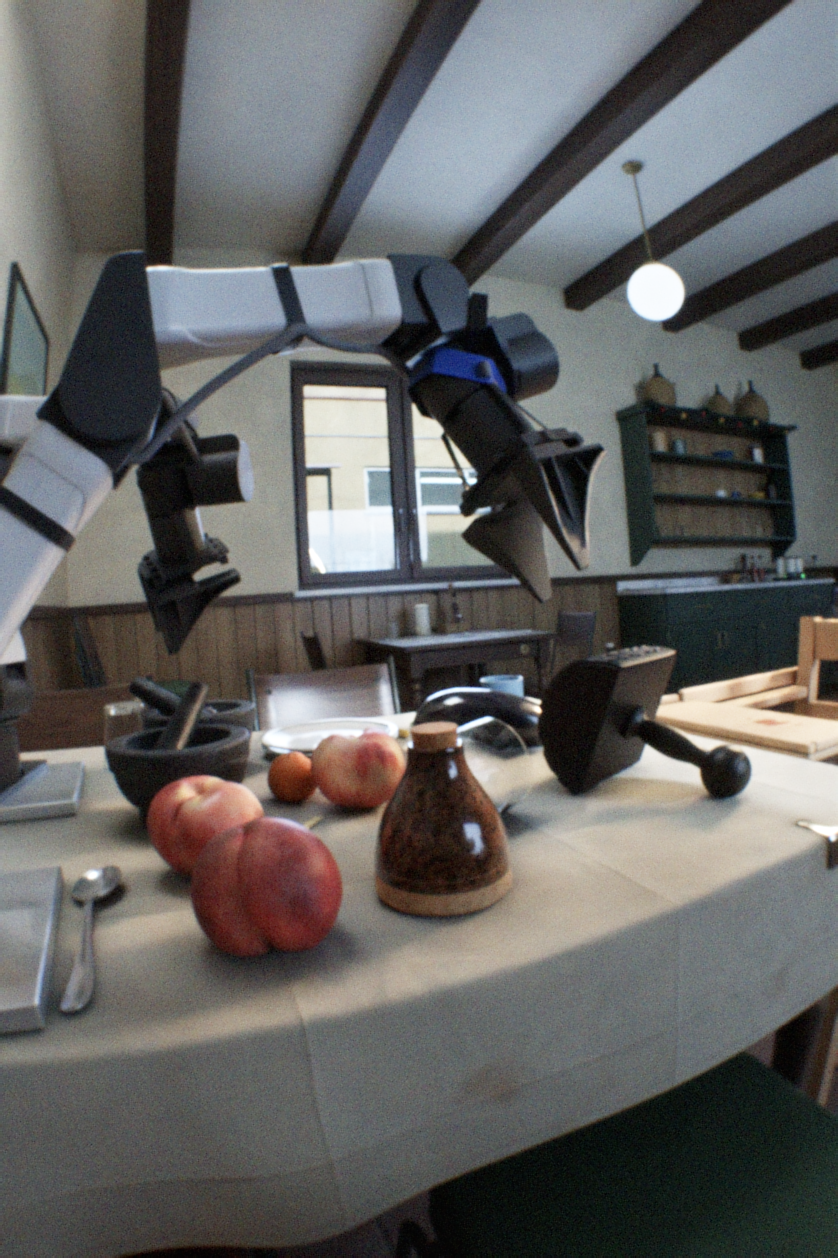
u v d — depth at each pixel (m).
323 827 0.587
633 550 4.283
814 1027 0.538
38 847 0.518
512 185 2.855
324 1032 0.291
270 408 3.395
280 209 2.933
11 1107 0.226
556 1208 0.389
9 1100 0.226
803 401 5.153
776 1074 0.504
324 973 0.335
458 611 3.673
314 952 0.359
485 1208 0.397
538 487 0.411
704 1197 0.373
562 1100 0.346
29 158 1.716
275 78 1.959
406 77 1.885
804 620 1.266
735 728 0.852
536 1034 0.339
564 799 0.625
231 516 3.329
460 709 0.813
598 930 0.364
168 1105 0.257
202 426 3.256
